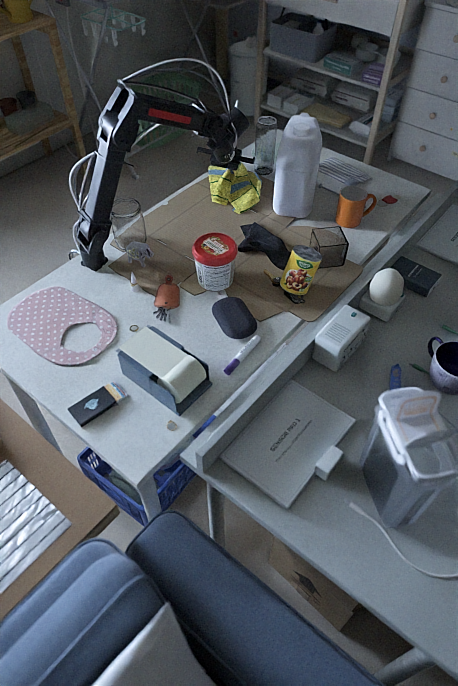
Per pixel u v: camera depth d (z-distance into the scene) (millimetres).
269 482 985
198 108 1278
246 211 1553
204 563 1016
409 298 1321
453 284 1355
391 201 1586
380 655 1451
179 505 1730
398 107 3098
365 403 1114
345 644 1468
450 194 1497
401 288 1216
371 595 867
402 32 2536
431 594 868
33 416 1521
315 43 2840
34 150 3083
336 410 1090
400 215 1547
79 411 1087
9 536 928
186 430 1070
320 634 959
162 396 1081
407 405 805
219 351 1207
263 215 1540
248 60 3195
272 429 1060
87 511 959
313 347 1169
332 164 1707
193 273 1378
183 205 1572
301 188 1440
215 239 1292
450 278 1369
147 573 1006
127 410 1101
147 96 1184
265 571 1595
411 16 2526
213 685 930
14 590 870
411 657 980
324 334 1126
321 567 897
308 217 1539
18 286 2409
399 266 1349
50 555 907
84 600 760
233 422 1002
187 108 1241
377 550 914
